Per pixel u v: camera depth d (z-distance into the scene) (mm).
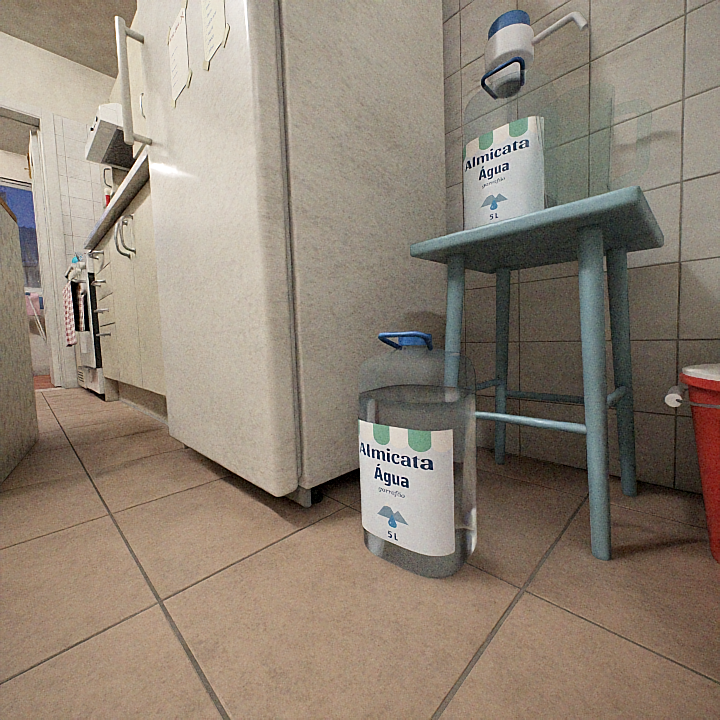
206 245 716
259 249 569
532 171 613
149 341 1256
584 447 800
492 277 923
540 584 448
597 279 486
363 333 729
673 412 686
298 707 310
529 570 475
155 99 873
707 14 615
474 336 971
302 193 612
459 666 342
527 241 567
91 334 1982
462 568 484
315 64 627
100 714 310
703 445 465
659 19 659
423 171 869
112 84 2869
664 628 376
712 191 626
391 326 793
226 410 706
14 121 2567
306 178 618
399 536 479
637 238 575
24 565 527
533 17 809
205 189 700
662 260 681
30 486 826
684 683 318
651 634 370
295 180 601
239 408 663
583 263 494
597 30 727
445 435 446
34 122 2604
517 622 391
